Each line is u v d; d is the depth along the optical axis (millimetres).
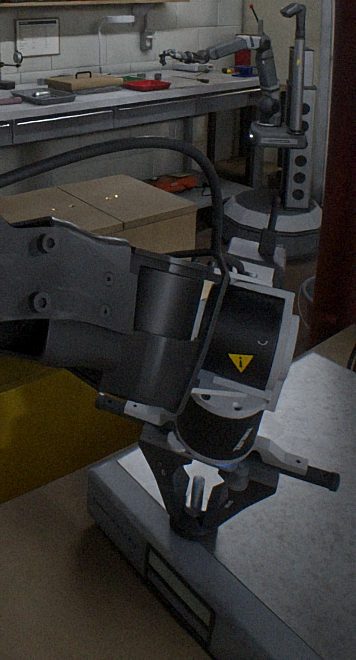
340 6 787
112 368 254
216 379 332
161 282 289
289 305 324
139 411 401
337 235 820
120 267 269
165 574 391
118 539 447
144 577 413
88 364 250
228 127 4139
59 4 3041
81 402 723
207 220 3475
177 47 3801
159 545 401
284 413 535
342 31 787
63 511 506
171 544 400
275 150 3920
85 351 248
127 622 389
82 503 515
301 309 2385
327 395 553
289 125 2878
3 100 2601
